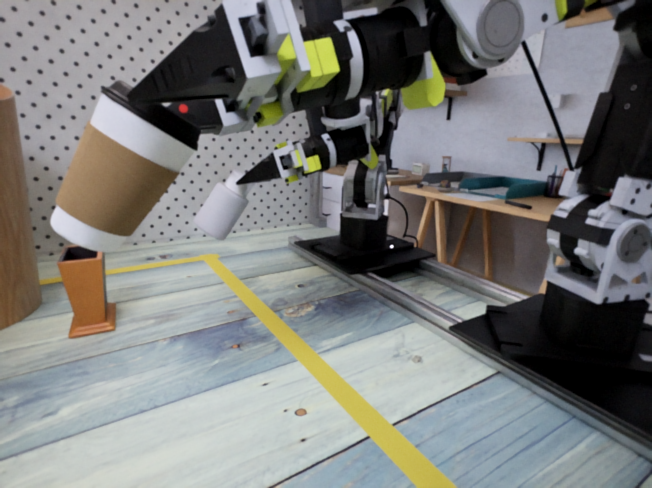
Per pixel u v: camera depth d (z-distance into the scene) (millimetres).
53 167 814
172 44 871
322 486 320
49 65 767
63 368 465
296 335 550
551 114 418
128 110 228
